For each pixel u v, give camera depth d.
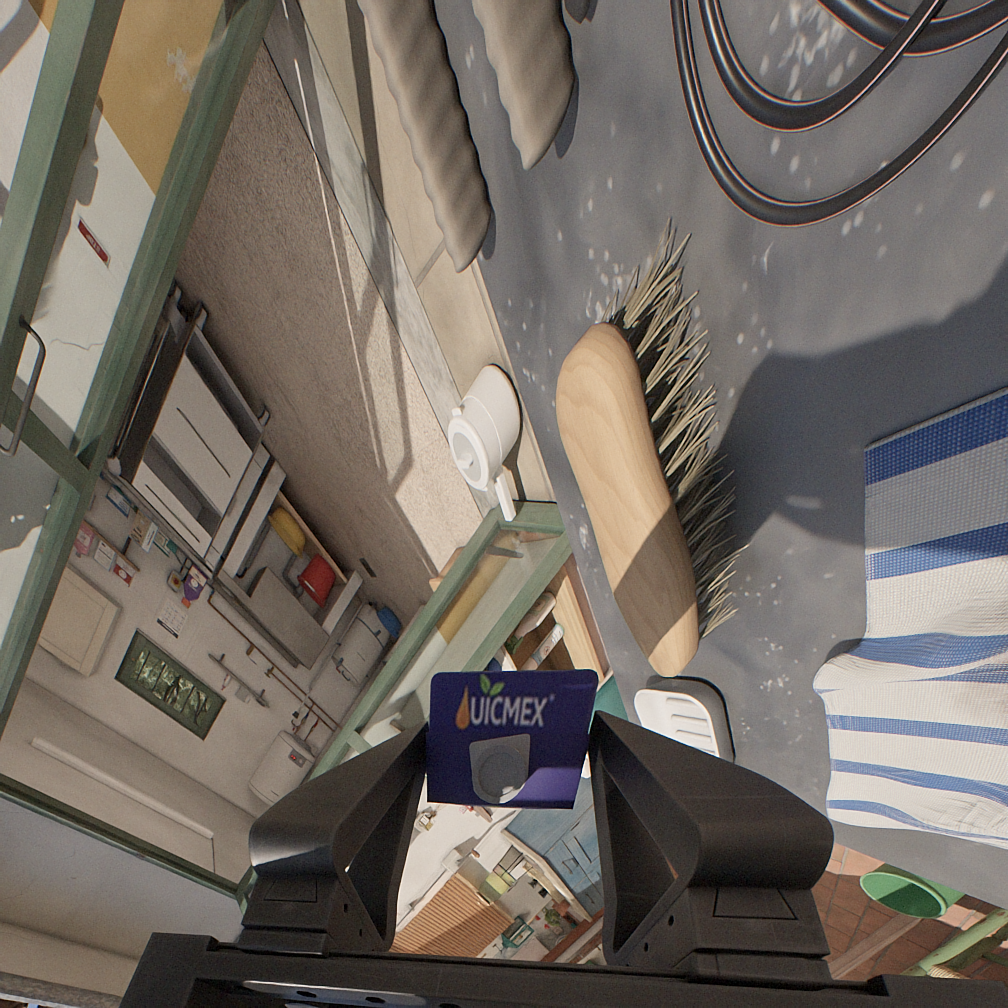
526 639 1.838
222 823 3.888
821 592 0.221
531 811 2.434
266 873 0.082
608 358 0.175
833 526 0.196
